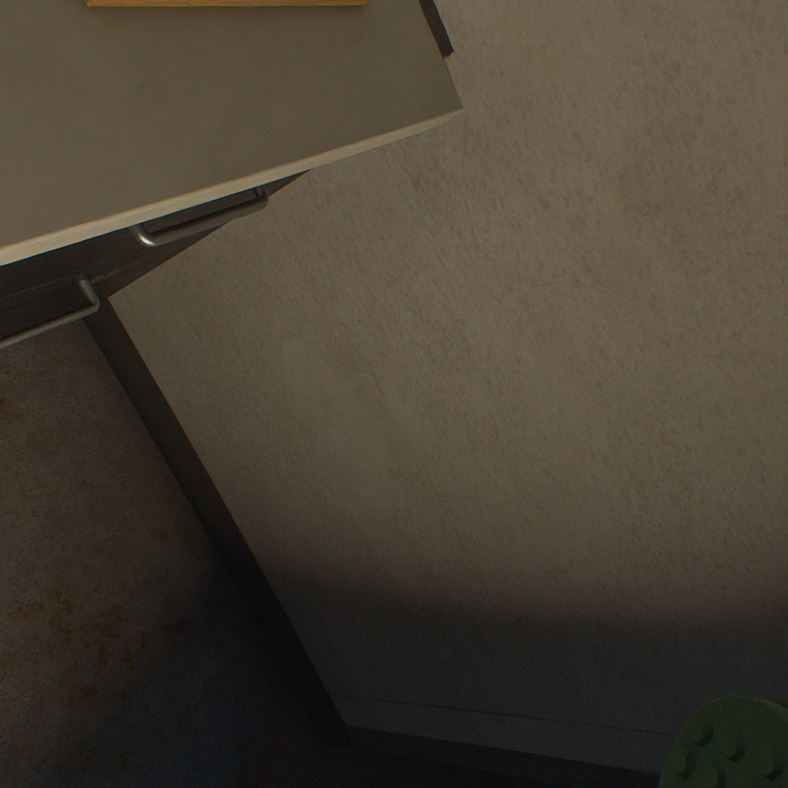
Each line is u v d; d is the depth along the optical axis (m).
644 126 0.673
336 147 0.568
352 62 0.603
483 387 0.900
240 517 1.344
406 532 1.100
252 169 0.504
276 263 1.012
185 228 0.577
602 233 0.735
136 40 0.461
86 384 1.326
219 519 1.380
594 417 0.830
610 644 0.964
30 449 1.239
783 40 0.591
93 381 1.336
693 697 0.924
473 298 0.853
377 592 1.205
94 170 0.423
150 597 1.327
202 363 1.208
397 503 1.084
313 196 0.924
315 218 0.938
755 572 0.802
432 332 0.909
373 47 0.627
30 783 1.144
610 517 0.877
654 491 0.828
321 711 1.465
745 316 0.694
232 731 1.386
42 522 1.228
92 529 1.281
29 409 1.251
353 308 0.967
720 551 0.815
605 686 1.001
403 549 1.121
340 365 1.027
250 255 1.034
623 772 1.051
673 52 0.636
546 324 0.814
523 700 1.110
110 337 1.320
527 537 0.966
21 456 1.227
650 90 0.658
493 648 1.099
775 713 0.074
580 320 0.789
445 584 1.100
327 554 1.239
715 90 0.630
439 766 1.726
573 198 0.737
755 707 0.077
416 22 0.679
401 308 0.920
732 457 0.760
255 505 1.300
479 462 0.957
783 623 0.809
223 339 1.150
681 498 0.813
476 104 0.753
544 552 0.960
